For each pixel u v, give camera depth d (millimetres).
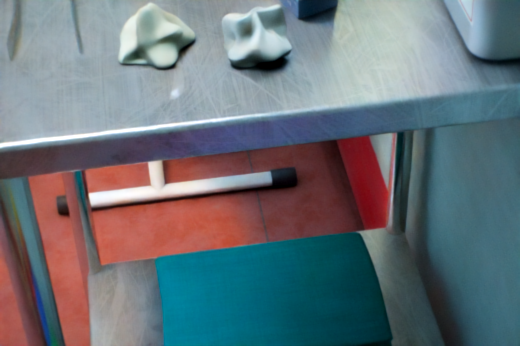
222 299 1176
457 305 1188
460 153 1106
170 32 643
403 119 625
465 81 628
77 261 1641
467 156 1082
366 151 1588
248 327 1146
